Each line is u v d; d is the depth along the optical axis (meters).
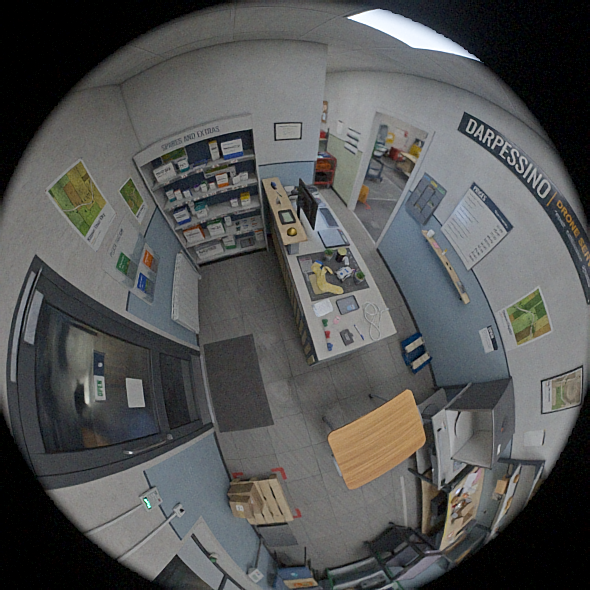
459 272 1.297
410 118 0.924
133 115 0.473
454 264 1.342
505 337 0.770
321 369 2.014
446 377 1.620
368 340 1.234
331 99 1.856
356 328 1.259
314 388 1.921
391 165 4.914
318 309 1.327
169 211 1.624
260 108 0.987
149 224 1.269
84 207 0.427
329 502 1.248
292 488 1.367
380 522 0.947
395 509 1.036
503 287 0.770
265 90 0.798
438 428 1.029
